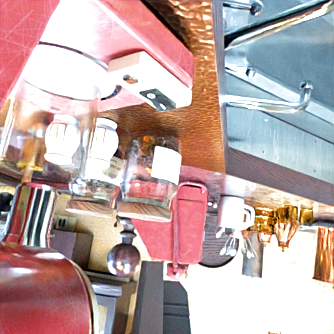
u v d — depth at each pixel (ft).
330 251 4.006
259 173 2.776
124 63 0.884
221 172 2.544
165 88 0.941
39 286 0.716
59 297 0.736
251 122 2.945
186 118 1.617
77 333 0.733
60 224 8.813
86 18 0.775
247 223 3.379
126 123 1.803
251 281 4.757
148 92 0.960
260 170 2.787
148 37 0.840
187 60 0.981
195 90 1.326
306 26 2.836
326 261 4.008
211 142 1.906
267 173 2.826
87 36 0.844
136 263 3.892
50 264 0.798
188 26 0.957
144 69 0.861
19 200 0.915
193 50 1.067
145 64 0.857
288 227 4.041
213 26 0.950
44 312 0.690
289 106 1.972
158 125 1.763
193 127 1.719
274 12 2.640
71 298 0.759
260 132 2.987
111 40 0.845
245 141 2.872
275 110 1.994
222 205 3.442
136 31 0.809
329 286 7.264
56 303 0.722
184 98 0.999
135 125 1.814
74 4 0.734
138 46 0.854
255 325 7.336
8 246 0.796
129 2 0.788
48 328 0.683
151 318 0.246
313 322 7.139
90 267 8.399
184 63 0.968
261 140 2.979
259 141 2.964
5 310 0.630
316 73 2.828
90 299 0.826
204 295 7.704
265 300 7.432
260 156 2.942
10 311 0.636
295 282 7.413
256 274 4.701
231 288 7.634
